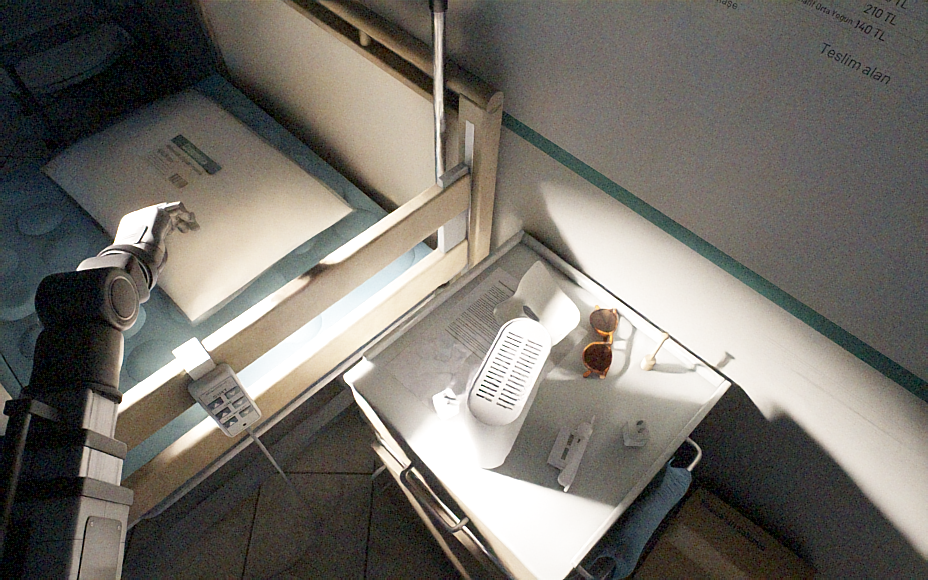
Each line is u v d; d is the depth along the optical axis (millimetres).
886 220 643
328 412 1606
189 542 1446
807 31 589
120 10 1831
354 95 1193
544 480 899
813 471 972
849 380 808
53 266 1232
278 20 1241
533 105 942
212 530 1604
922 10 513
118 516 544
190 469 959
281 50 1316
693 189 809
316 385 1228
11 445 475
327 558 1568
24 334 1137
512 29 878
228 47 1537
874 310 718
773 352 880
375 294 1088
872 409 808
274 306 857
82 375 548
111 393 570
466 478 899
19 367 1101
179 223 837
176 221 831
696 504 1155
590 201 978
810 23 583
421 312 1042
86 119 2151
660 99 762
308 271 892
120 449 570
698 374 1003
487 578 1185
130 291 621
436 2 801
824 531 1045
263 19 1290
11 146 2439
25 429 486
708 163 767
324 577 1542
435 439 934
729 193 770
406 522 1622
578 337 1041
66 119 2518
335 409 1611
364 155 1325
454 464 911
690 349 1016
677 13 677
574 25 792
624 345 1034
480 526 927
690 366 1005
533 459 917
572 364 1011
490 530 870
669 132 782
